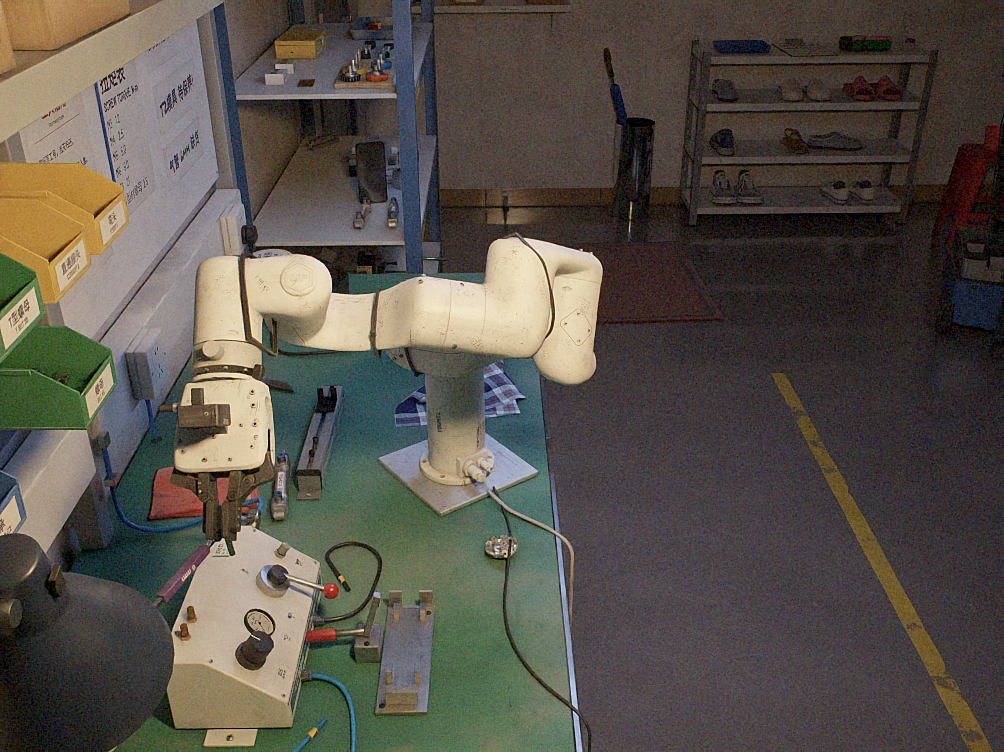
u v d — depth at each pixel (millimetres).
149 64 1793
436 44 4985
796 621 2535
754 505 2974
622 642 2474
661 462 3181
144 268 1757
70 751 756
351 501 1608
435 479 1635
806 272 4547
